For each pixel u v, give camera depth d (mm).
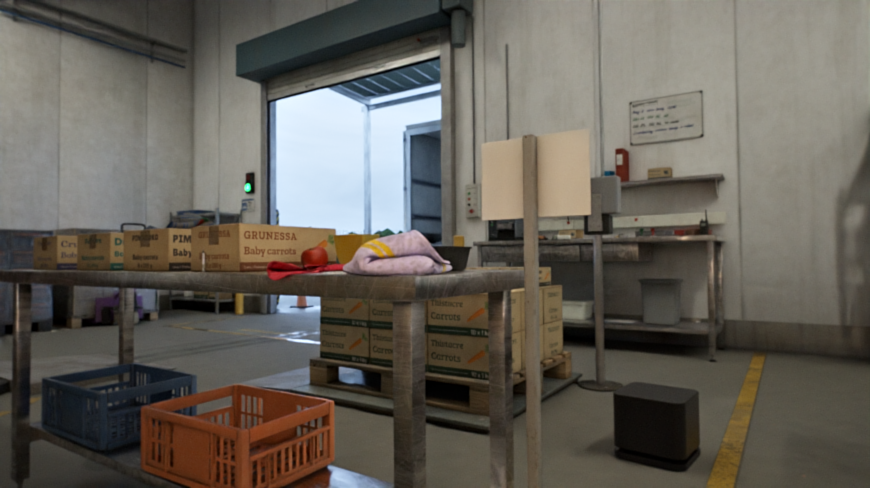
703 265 4547
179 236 1377
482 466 1968
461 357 2582
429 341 2686
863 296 3958
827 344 4068
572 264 5176
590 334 5063
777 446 2151
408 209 9749
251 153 7897
